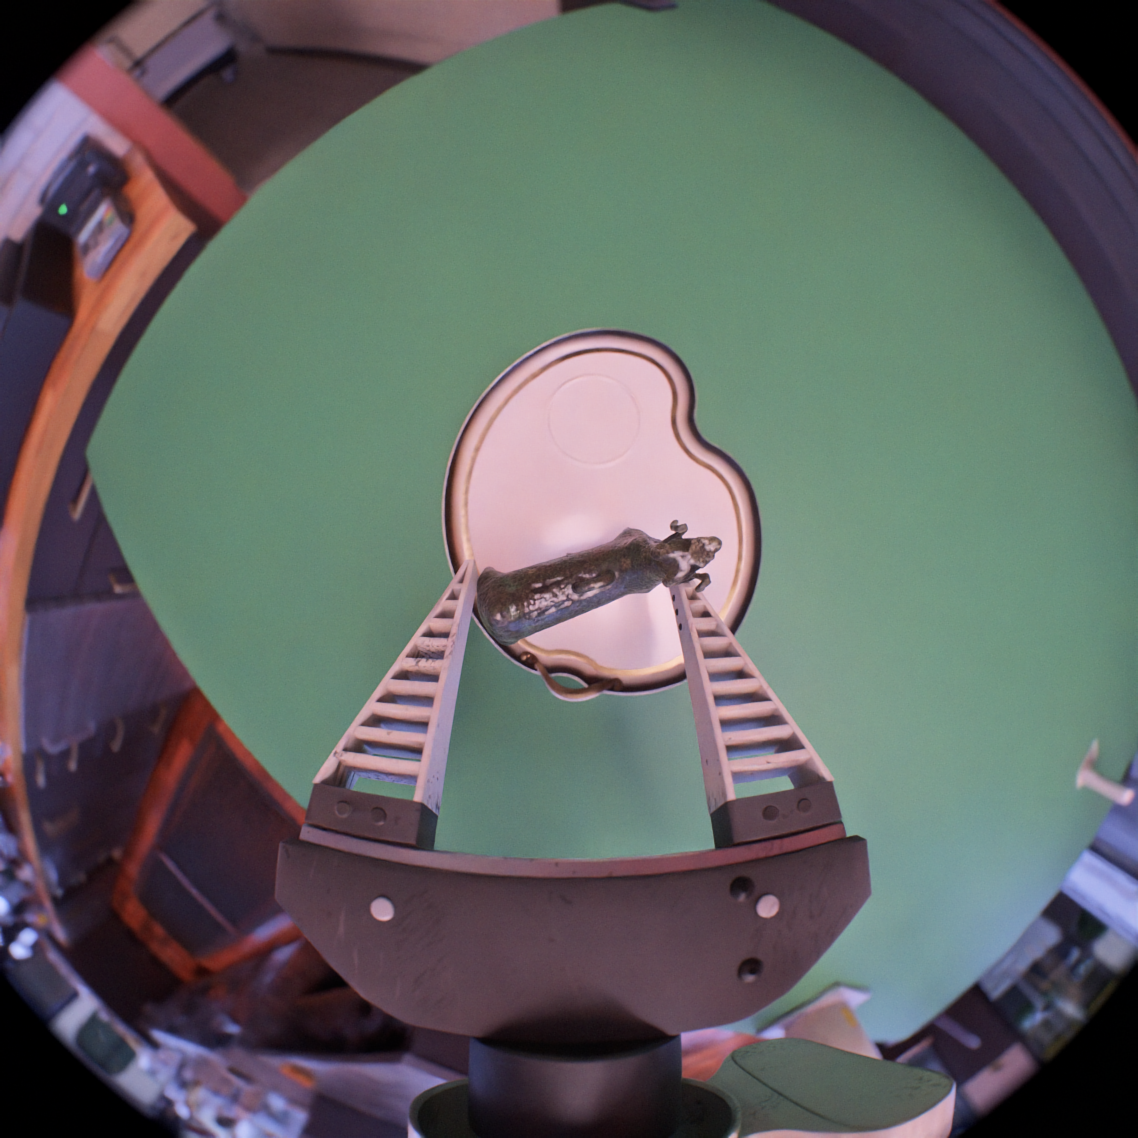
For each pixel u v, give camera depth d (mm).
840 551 236
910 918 245
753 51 214
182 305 240
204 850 1203
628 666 234
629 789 244
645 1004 51
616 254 232
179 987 1147
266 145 1080
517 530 233
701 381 234
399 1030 685
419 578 242
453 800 247
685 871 81
